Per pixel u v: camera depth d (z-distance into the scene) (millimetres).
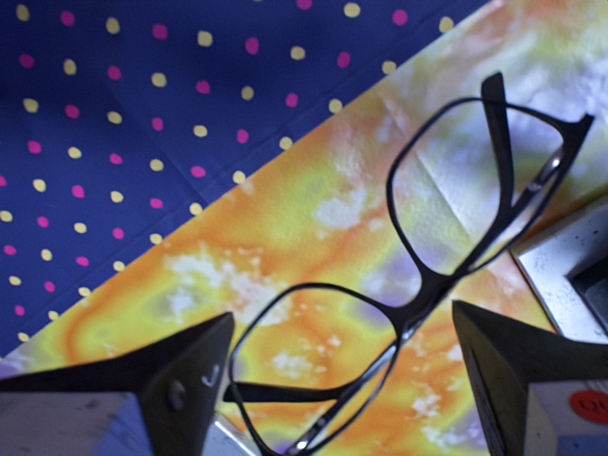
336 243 270
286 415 332
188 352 104
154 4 217
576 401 63
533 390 67
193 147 247
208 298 290
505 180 126
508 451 82
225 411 332
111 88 235
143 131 244
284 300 288
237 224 267
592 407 62
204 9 217
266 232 268
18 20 222
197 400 107
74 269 283
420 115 236
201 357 111
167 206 262
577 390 66
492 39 219
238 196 259
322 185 255
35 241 276
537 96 230
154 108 238
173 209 263
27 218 269
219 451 334
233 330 139
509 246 109
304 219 264
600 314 254
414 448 343
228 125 241
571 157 110
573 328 276
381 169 249
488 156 244
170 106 238
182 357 100
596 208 245
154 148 248
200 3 216
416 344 300
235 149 247
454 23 216
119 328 303
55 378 90
